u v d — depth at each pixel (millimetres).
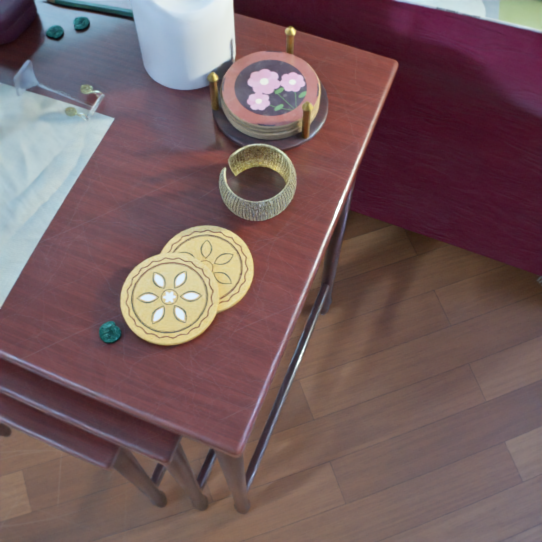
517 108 851
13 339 572
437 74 834
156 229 615
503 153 940
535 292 1221
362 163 1084
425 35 778
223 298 583
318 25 828
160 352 567
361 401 1140
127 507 1068
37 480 1085
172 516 1063
